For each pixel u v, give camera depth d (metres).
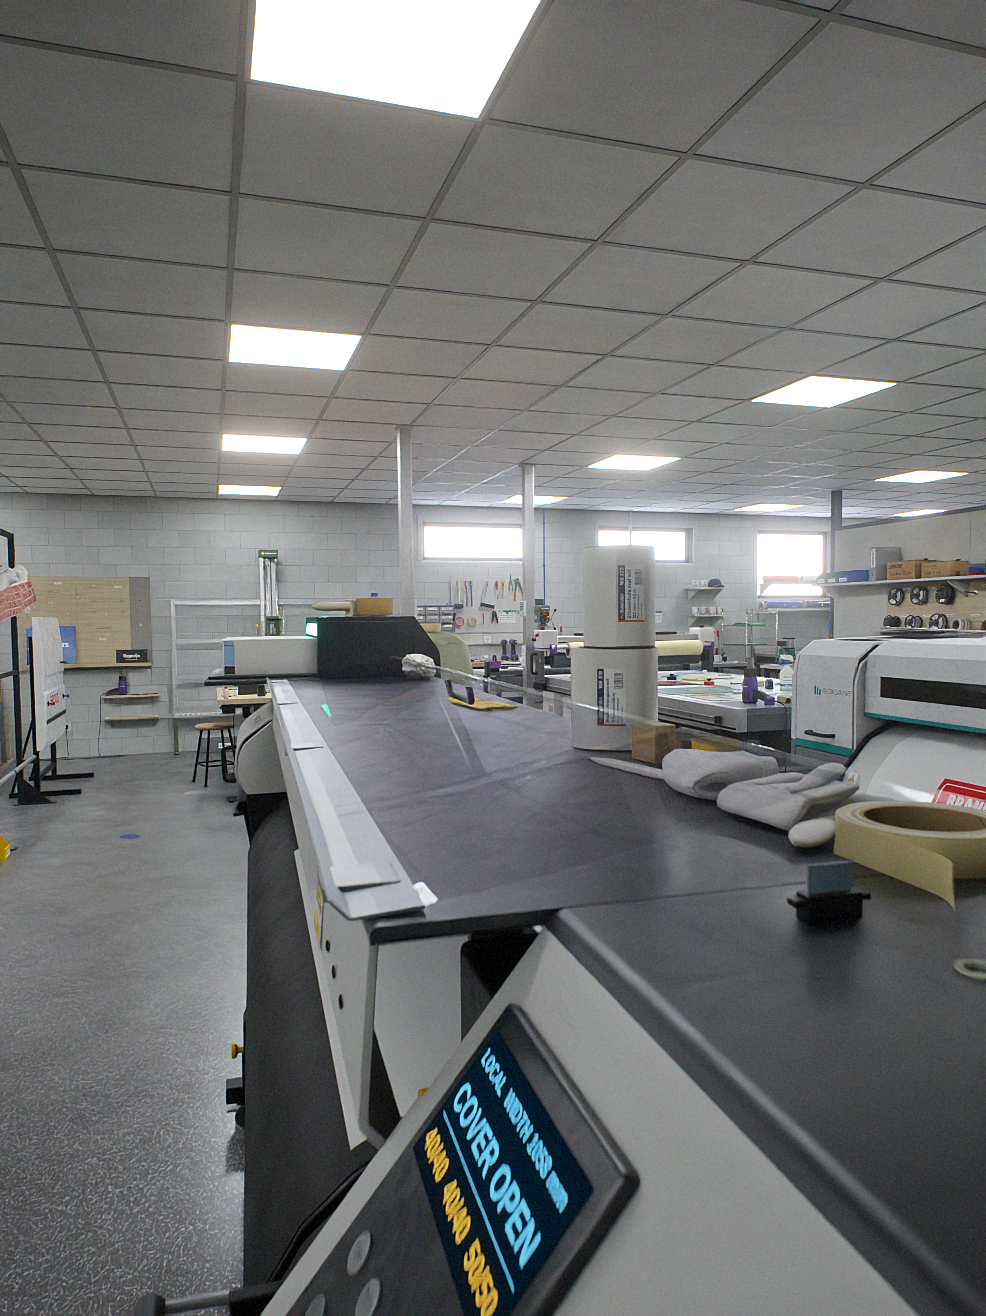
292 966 1.272
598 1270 0.304
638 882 0.539
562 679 6.954
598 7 1.870
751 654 11.450
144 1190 2.163
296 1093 0.948
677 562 11.206
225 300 3.564
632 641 1.047
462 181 2.610
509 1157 0.370
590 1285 0.303
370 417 5.663
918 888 0.522
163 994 3.296
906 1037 0.339
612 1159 0.323
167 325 3.858
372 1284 0.387
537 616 10.070
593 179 2.606
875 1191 0.249
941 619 7.817
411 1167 0.426
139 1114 2.496
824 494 9.524
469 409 5.470
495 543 10.481
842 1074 0.312
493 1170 0.373
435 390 5.003
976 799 2.488
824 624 11.826
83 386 4.846
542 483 8.529
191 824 6.035
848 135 2.380
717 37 1.971
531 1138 0.367
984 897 0.504
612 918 0.475
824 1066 0.318
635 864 0.578
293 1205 0.786
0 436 6.131
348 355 4.297
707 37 1.971
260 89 2.146
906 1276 0.224
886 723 3.040
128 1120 2.467
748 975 0.398
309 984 1.173
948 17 1.911
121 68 2.060
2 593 5.654
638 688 1.058
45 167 2.503
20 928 4.021
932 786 2.649
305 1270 0.457
